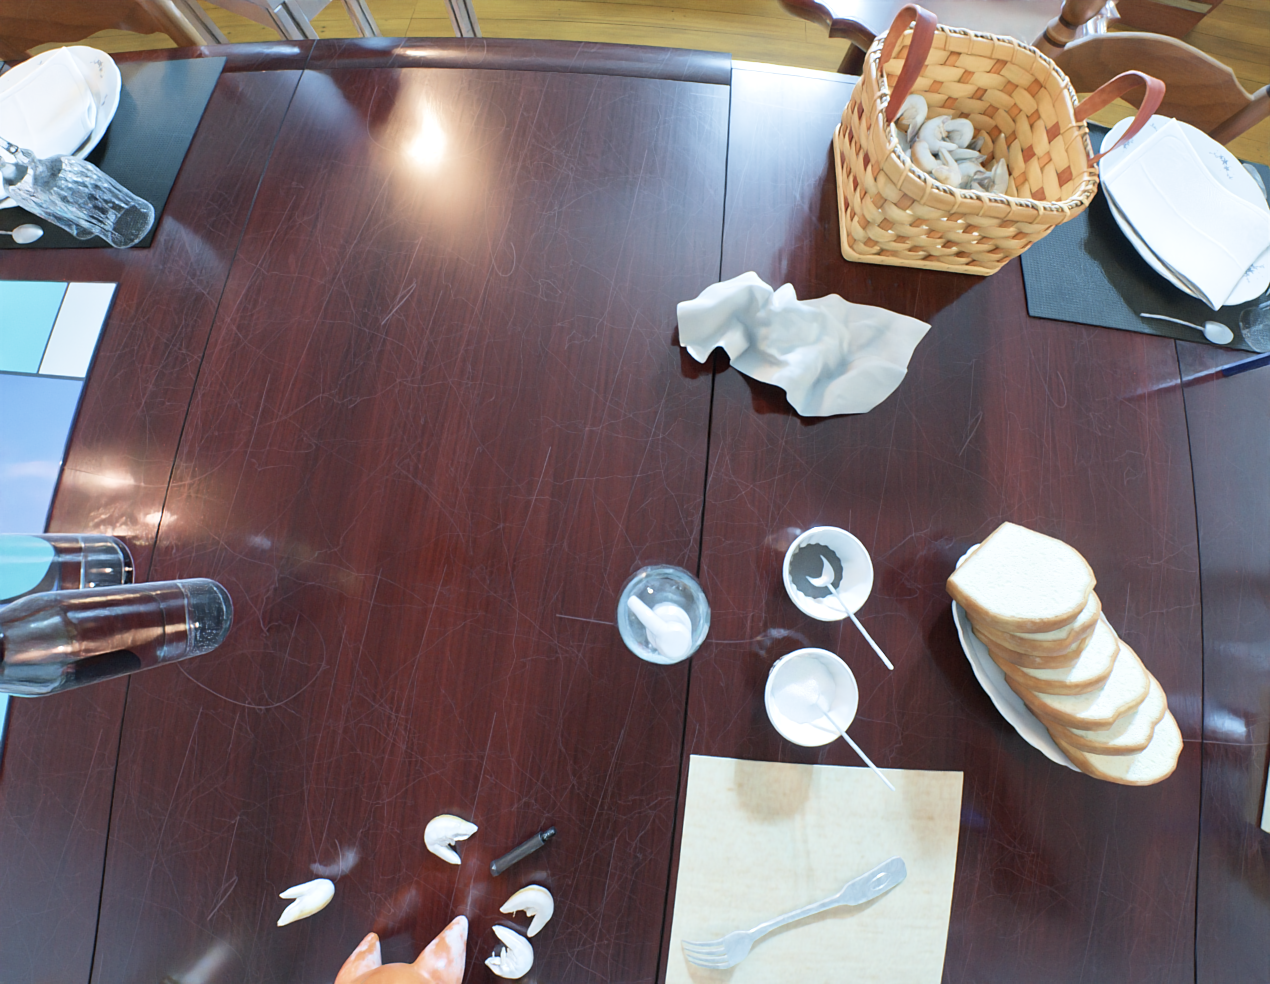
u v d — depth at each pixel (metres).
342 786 0.326
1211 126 0.429
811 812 0.319
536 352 0.385
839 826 0.317
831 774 0.323
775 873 0.311
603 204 0.410
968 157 0.374
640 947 0.304
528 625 0.347
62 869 0.311
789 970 0.298
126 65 0.455
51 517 0.364
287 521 0.362
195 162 0.428
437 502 0.364
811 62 1.364
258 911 0.308
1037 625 0.261
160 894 0.309
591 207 0.410
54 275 0.408
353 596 0.351
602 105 0.431
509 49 0.446
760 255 0.400
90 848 0.314
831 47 1.377
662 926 0.308
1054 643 0.263
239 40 1.420
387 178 0.419
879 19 0.503
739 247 0.401
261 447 0.373
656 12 1.406
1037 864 0.309
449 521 0.361
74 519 0.363
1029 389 0.376
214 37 0.672
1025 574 0.282
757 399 0.376
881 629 0.343
